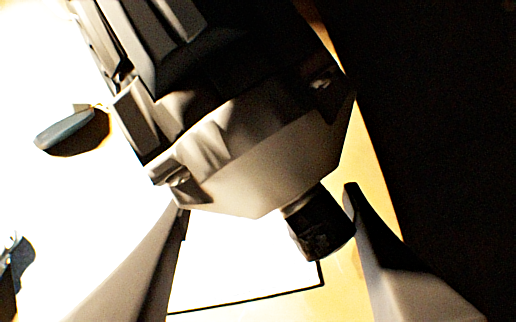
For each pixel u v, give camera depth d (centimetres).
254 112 8.3
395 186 137.2
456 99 143.1
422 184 136.4
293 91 8.4
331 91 9.3
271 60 8.5
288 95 8.4
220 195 9.3
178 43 8.3
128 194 60.6
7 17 74.7
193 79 8.4
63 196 61.5
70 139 64.4
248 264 56.5
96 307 7.6
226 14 8.4
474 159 136.7
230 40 8.5
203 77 8.4
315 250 10.3
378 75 148.1
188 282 56.5
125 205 60.2
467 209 132.5
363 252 10.3
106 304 7.7
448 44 149.4
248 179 8.9
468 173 135.7
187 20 8.3
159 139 9.1
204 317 55.5
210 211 10.4
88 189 61.4
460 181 135.3
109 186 61.2
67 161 63.0
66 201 61.2
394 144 140.9
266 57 8.5
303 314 54.5
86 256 58.7
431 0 155.6
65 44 69.9
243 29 8.5
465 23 151.5
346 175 58.9
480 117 140.5
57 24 71.7
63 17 70.4
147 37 8.4
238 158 8.4
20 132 66.0
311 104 8.5
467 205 132.8
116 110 9.2
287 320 54.5
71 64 68.4
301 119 8.4
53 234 60.0
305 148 8.9
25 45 71.4
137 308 7.7
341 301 54.5
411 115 143.1
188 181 9.9
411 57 149.0
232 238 57.6
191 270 57.0
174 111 8.7
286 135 8.4
